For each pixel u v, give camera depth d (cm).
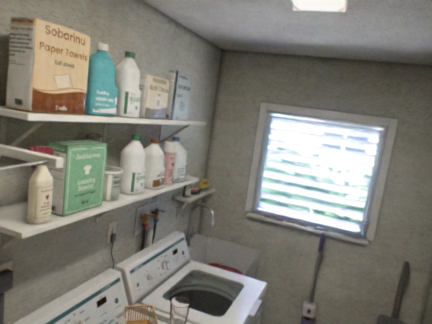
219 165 307.3
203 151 298.3
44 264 154.2
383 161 260.1
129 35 180.4
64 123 150.5
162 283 212.4
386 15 155.2
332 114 269.7
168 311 180.5
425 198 253.7
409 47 205.1
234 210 306.1
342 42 215.4
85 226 174.9
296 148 292.7
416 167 254.0
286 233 291.7
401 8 144.2
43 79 109.3
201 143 291.3
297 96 278.9
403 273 246.2
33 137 137.2
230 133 301.1
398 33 180.1
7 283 132.9
